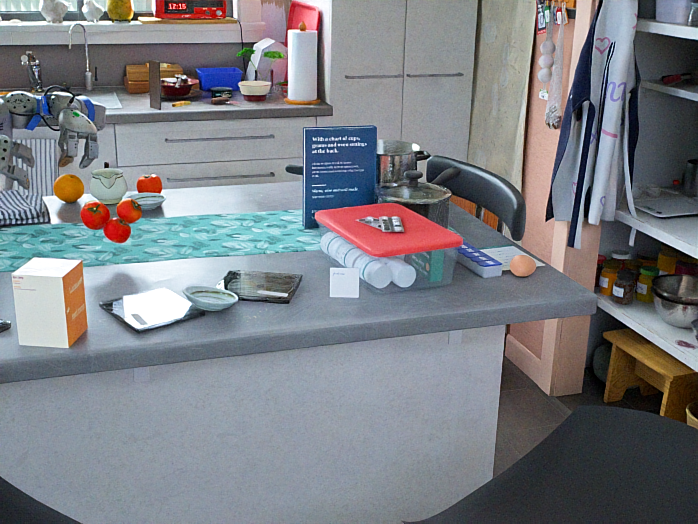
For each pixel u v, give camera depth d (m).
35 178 3.114
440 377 1.969
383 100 3.513
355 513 2.017
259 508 1.933
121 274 1.714
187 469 1.847
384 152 2.192
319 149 1.954
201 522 1.898
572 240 2.954
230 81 3.660
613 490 1.308
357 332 1.528
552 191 2.971
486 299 1.633
